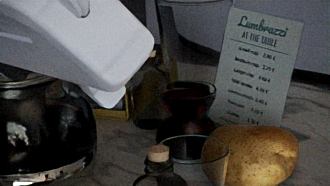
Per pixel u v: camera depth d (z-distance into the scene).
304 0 2.815
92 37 0.296
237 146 0.604
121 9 0.303
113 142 0.734
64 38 0.289
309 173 0.653
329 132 0.746
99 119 0.798
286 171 0.607
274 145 0.604
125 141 0.736
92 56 0.298
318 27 2.821
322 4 2.773
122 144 0.728
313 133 0.744
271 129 0.615
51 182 0.620
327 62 2.854
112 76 0.308
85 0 0.283
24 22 0.287
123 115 0.788
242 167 0.595
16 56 0.345
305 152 0.698
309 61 2.904
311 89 0.881
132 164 0.681
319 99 0.845
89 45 0.296
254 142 0.603
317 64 2.886
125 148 0.718
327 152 0.697
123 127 0.773
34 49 0.317
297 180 0.639
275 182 0.606
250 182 0.598
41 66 0.338
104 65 0.303
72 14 0.289
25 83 0.599
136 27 0.311
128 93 0.778
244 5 3.001
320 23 2.809
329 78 2.940
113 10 0.301
